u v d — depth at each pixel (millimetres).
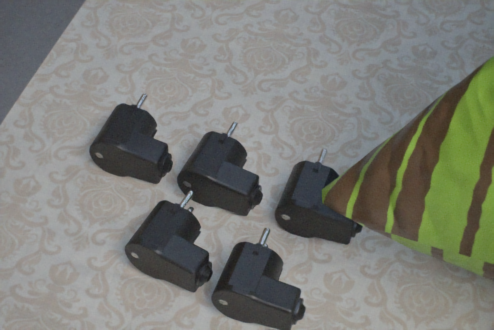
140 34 972
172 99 921
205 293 797
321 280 804
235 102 919
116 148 838
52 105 917
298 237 830
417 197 686
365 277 806
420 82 934
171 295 796
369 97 922
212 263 814
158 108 915
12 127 902
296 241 827
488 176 650
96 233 832
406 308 788
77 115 910
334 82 934
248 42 965
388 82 934
